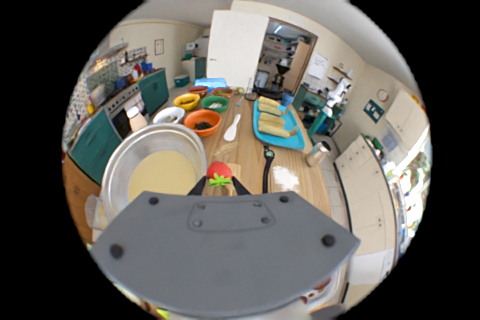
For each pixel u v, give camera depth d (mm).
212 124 435
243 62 1571
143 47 777
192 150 281
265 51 3154
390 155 730
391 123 577
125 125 1102
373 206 697
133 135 212
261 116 505
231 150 390
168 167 270
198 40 2392
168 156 291
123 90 717
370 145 938
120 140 953
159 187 229
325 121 2311
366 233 619
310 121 2443
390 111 550
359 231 759
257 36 1139
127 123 1137
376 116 1011
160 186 232
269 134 482
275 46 2925
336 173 1685
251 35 1122
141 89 1113
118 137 898
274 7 587
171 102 2110
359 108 1449
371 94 1014
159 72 1352
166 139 287
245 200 61
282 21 834
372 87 925
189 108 460
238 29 1008
